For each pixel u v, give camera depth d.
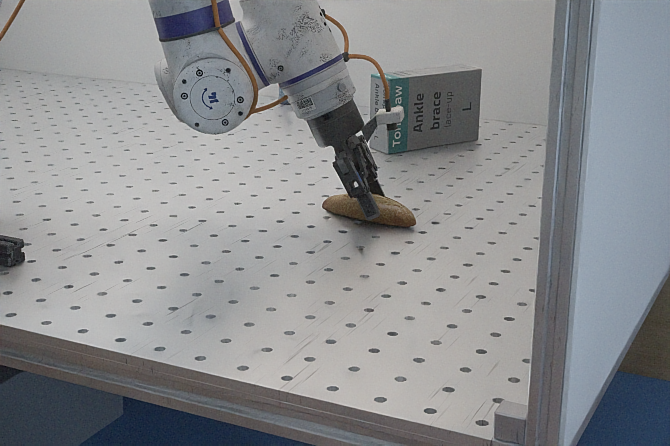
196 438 1.932
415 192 1.713
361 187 1.497
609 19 0.843
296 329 1.183
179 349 1.130
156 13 1.320
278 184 1.751
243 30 1.472
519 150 1.990
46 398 1.804
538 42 2.156
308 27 1.465
